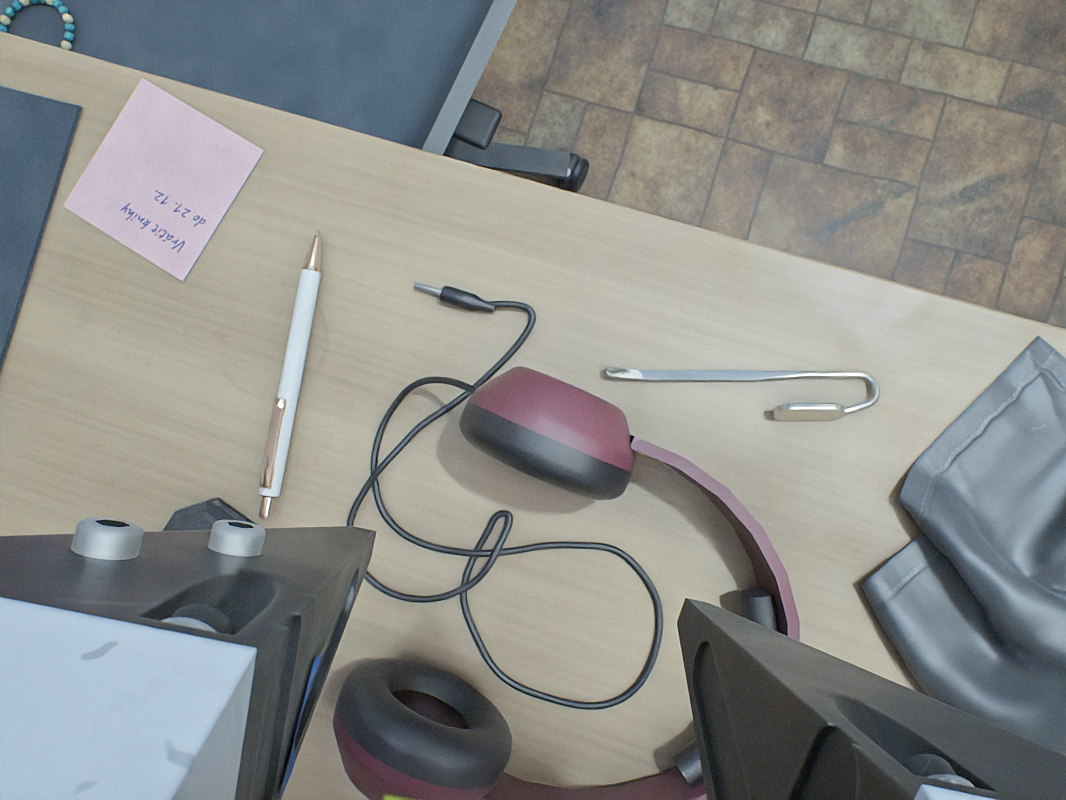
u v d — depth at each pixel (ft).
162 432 1.205
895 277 3.475
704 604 0.398
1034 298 3.410
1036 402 1.078
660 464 1.126
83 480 1.212
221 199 1.220
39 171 1.247
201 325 1.211
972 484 1.079
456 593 1.122
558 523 1.135
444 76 2.081
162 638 0.176
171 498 1.196
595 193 3.638
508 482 1.146
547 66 3.705
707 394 1.127
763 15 3.620
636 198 3.617
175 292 1.220
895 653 1.076
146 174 1.236
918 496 1.058
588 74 3.683
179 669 0.168
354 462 1.171
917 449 1.093
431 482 1.157
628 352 1.143
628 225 1.156
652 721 1.101
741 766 0.293
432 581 1.147
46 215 1.242
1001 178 3.461
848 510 1.096
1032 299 3.411
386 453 1.167
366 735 0.911
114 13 2.107
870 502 1.094
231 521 0.292
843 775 0.229
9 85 1.274
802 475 1.105
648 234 1.152
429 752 0.897
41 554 0.229
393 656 1.144
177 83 1.246
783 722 0.268
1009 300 3.420
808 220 3.531
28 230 1.241
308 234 1.205
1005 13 3.512
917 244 3.476
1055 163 3.443
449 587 1.143
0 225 1.247
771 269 1.131
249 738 0.195
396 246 1.189
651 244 1.151
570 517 1.133
